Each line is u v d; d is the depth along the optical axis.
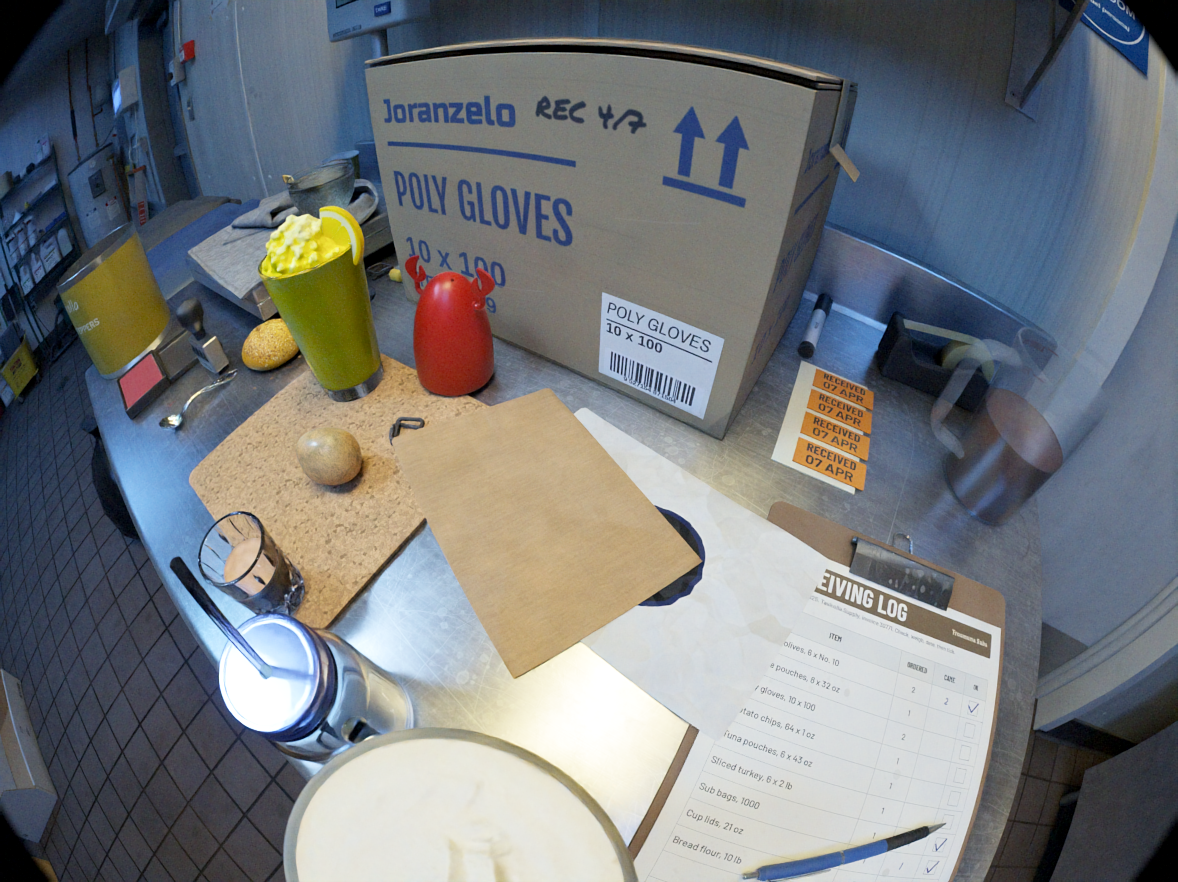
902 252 0.451
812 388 0.428
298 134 0.884
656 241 0.295
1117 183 0.210
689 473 0.357
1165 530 0.434
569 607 0.284
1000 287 0.417
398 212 0.416
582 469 0.355
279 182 1.063
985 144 0.321
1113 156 0.192
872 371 0.455
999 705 0.222
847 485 0.353
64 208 1.524
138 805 0.580
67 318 2.055
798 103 0.186
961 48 0.257
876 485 0.355
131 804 0.568
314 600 0.273
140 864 0.425
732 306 0.295
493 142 0.305
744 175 0.232
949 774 0.195
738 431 0.389
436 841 0.082
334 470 0.308
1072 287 0.342
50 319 2.009
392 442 0.347
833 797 0.200
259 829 0.689
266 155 1.007
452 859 0.078
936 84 0.311
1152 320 0.327
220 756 0.792
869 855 0.165
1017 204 0.339
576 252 0.338
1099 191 0.240
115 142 1.860
